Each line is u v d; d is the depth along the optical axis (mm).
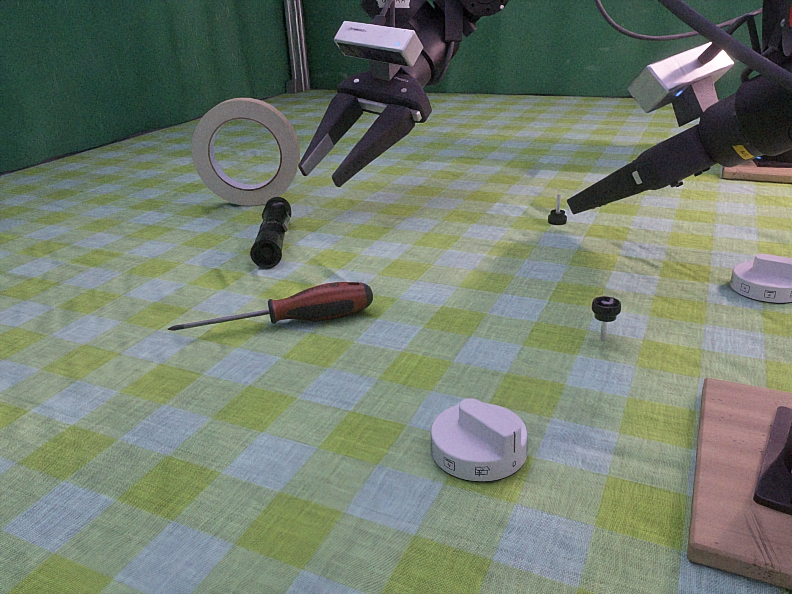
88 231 689
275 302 470
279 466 339
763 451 317
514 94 1390
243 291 536
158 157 980
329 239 635
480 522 298
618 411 368
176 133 1138
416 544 289
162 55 1158
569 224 643
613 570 271
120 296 538
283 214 647
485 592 265
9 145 939
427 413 375
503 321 470
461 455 320
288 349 448
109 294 543
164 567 283
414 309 493
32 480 338
